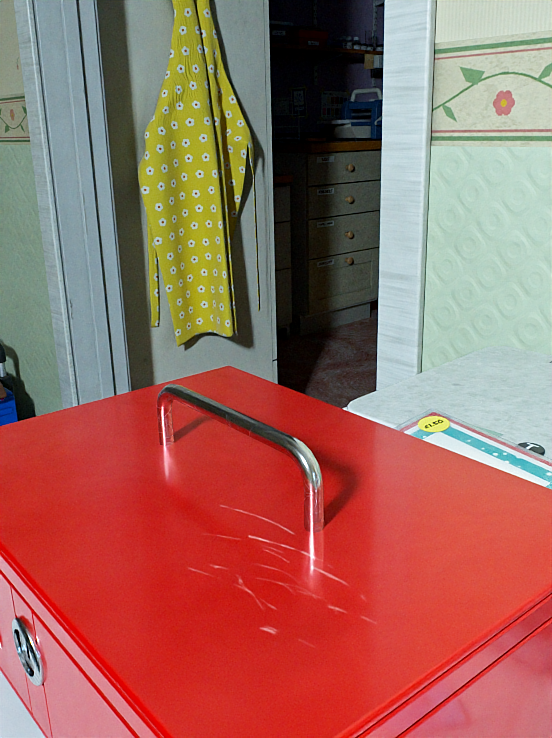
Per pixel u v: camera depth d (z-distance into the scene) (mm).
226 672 192
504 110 693
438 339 815
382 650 199
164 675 192
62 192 1444
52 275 1506
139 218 1737
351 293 3560
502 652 213
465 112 724
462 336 789
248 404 378
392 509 272
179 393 309
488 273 747
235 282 1977
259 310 2058
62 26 1368
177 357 1905
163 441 331
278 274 3263
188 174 1742
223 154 1837
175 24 1633
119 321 1597
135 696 185
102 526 265
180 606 219
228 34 1785
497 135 704
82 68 1414
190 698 184
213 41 1707
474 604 217
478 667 206
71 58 1383
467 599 219
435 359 824
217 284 1809
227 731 173
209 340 1963
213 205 1749
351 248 3487
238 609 217
